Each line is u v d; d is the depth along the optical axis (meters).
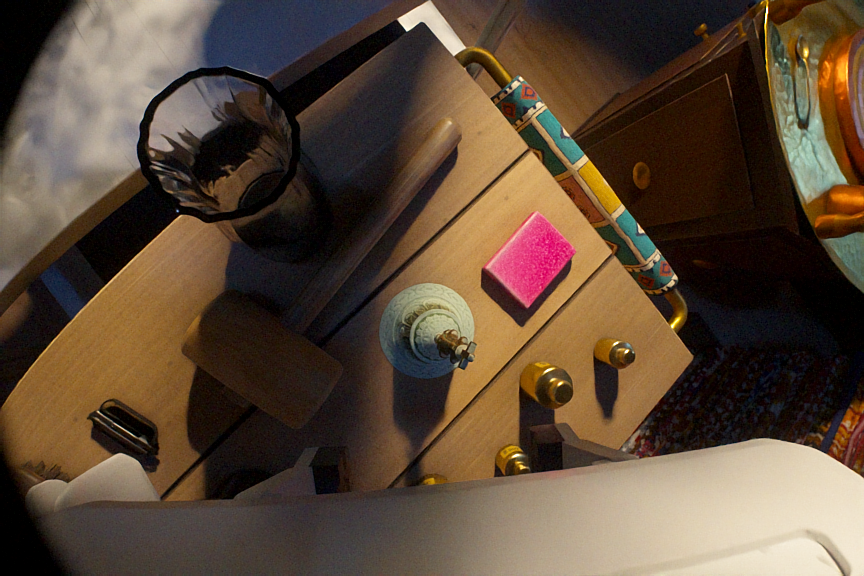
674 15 1.498
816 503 0.081
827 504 0.080
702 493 0.091
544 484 0.100
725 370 1.223
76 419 0.321
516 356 0.432
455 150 0.407
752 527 0.077
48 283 0.876
